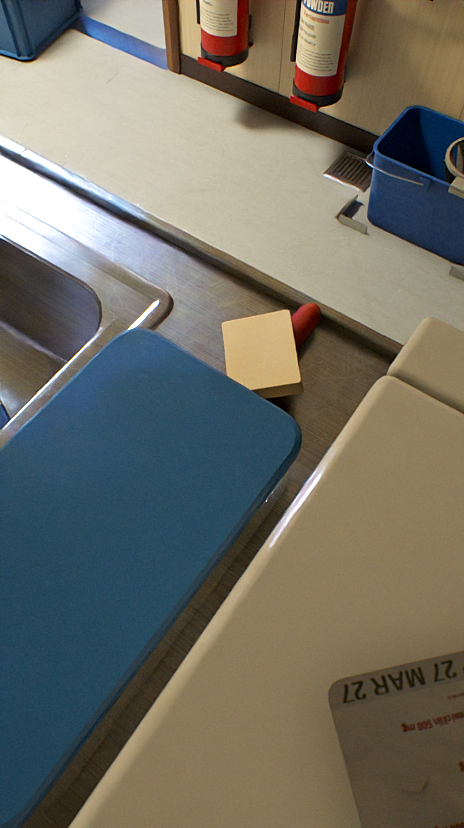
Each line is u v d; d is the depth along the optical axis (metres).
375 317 1.687
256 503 0.378
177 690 0.153
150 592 0.350
